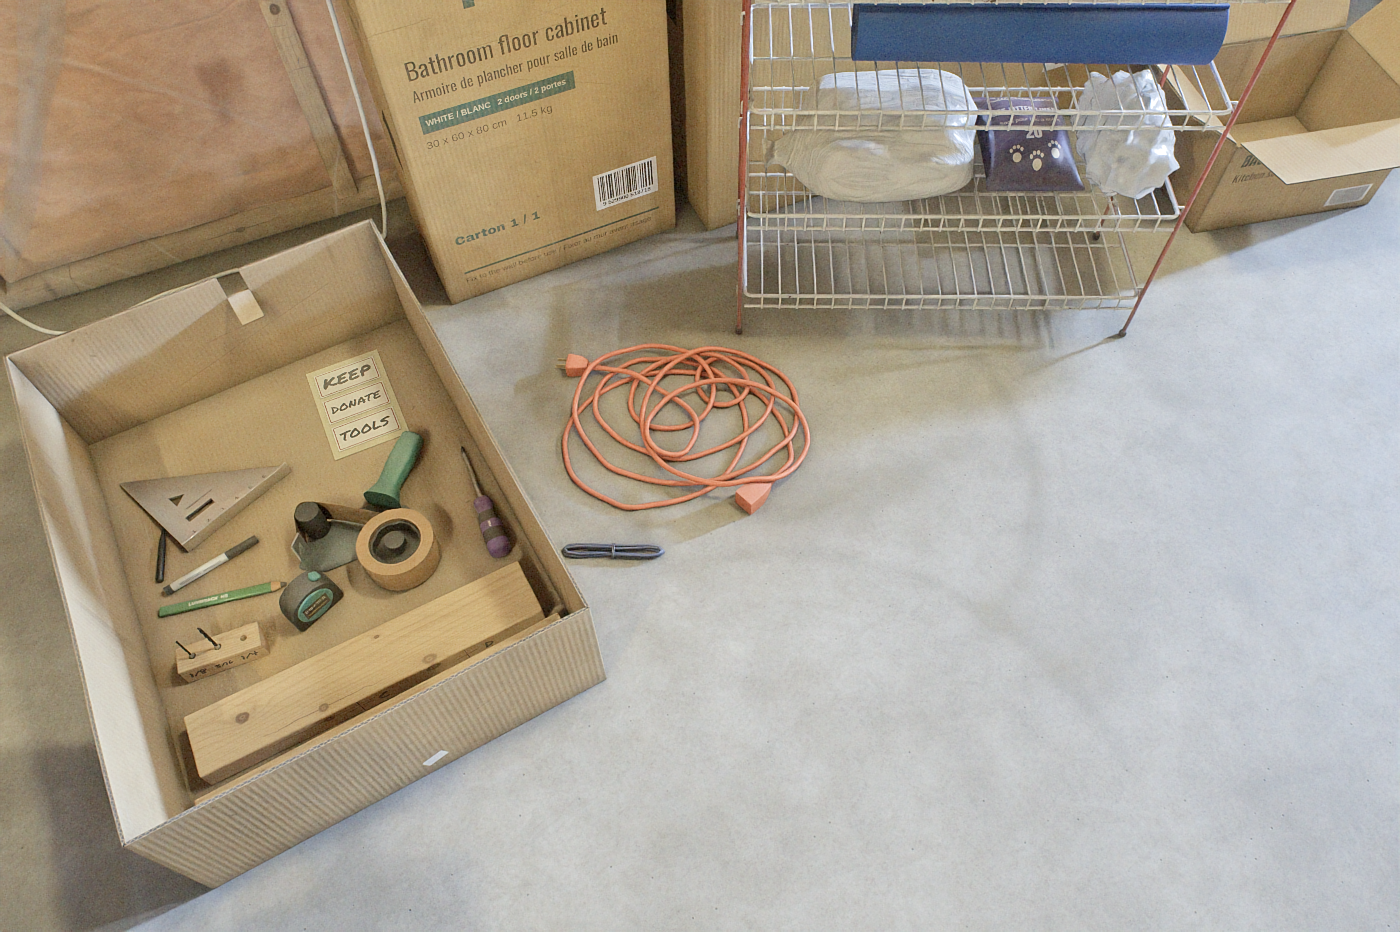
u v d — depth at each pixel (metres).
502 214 1.639
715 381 1.612
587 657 1.276
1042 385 1.629
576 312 1.730
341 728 1.288
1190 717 1.325
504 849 1.246
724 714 1.336
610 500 1.512
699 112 1.645
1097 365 1.650
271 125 1.686
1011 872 1.222
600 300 1.745
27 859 1.247
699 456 1.556
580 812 1.269
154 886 1.228
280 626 1.409
